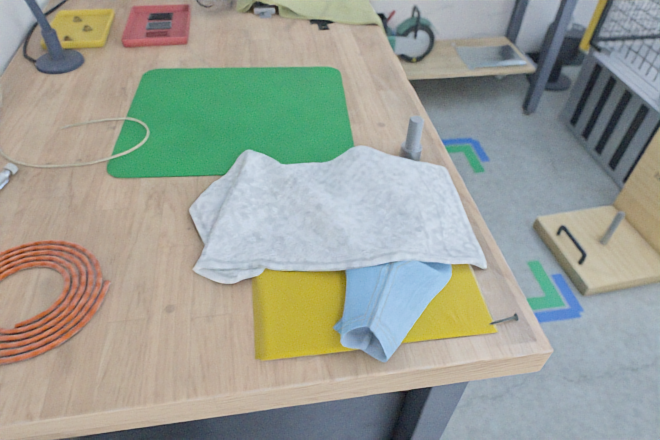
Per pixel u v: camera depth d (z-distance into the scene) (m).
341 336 0.453
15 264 0.534
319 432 0.777
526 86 2.622
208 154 0.686
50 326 0.481
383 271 0.515
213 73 0.847
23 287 0.518
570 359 1.470
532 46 2.670
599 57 2.073
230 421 0.696
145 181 0.644
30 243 0.555
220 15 1.023
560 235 1.763
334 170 0.646
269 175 0.619
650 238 1.729
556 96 2.556
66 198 0.617
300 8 1.033
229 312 0.503
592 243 1.739
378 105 0.791
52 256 0.542
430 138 0.729
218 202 0.598
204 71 0.851
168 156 0.680
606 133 2.092
